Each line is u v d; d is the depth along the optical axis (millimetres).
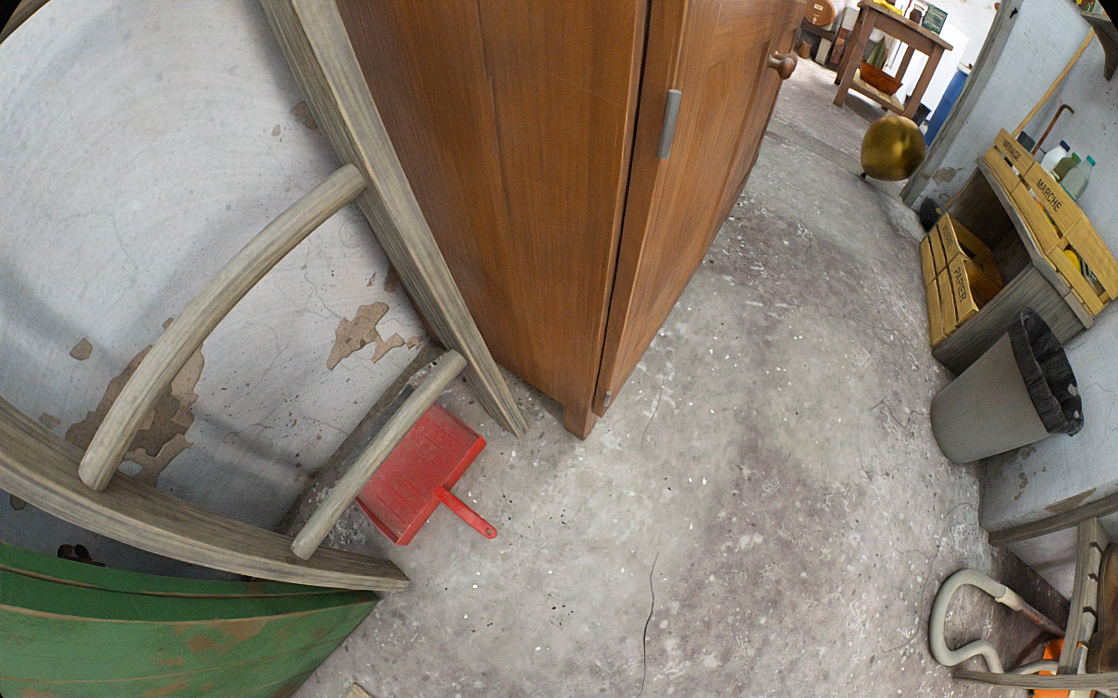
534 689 444
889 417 650
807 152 1248
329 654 432
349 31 187
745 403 685
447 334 412
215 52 165
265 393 438
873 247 942
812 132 1378
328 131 208
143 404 145
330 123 198
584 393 477
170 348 156
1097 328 235
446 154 261
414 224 280
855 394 684
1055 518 268
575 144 192
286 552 305
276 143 287
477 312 482
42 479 67
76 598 65
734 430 659
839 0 2018
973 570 411
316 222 222
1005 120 507
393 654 464
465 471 633
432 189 313
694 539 564
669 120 153
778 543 546
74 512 88
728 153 375
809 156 1229
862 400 676
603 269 268
